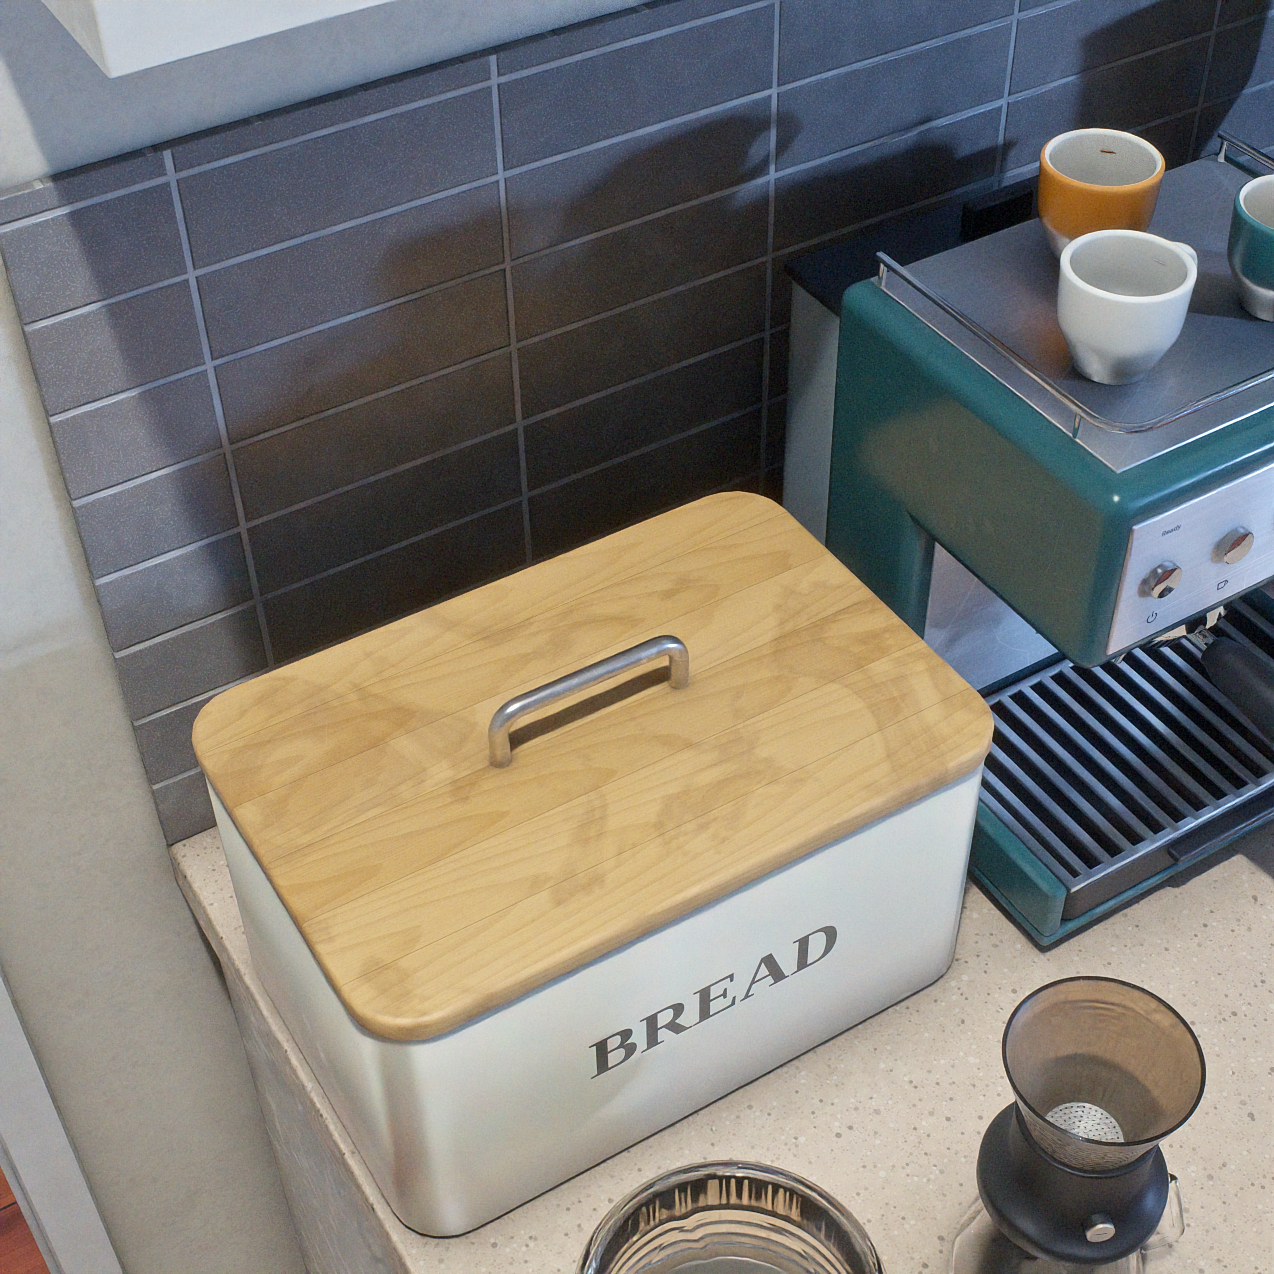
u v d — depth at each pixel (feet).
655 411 3.675
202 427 3.141
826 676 3.126
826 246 3.655
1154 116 3.933
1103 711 3.673
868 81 3.461
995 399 2.958
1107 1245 2.678
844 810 2.915
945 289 3.167
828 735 3.030
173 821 3.642
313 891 2.818
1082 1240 2.676
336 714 3.083
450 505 3.538
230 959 3.499
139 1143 4.213
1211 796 3.501
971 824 3.156
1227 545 2.952
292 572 3.431
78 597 3.244
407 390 3.323
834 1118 3.215
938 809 3.047
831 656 3.160
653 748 3.016
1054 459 2.861
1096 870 3.380
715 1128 3.206
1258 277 3.008
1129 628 2.966
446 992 2.682
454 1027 2.685
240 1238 4.642
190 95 2.809
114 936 3.781
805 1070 3.286
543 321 3.394
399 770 2.991
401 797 2.950
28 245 2.785
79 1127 4.072
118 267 2.885
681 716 3.066
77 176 2.762
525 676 3.139
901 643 3.180
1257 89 4.057
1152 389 2.955
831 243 3.657
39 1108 3.896
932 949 3.321
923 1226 3.065
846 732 3.034
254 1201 4.580
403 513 3.488
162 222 2.879
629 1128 3.131
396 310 3.209
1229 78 3.987
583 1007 2.841
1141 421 2.897
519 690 3.116
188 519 3.237
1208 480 2.848
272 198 2.955
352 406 3.280
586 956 2.752
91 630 3.301
